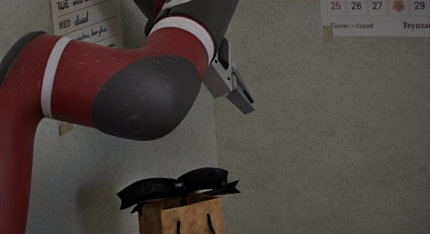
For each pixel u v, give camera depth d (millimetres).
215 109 2406
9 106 1493
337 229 2362
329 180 2344
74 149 1928
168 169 2234
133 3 2090
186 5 1617
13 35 1762
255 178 2407
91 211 1984
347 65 2274
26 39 1521
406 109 2248
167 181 1878
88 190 1972
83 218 1961
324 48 2284
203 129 2367
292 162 2367
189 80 1518
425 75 2218
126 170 2087
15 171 1502
